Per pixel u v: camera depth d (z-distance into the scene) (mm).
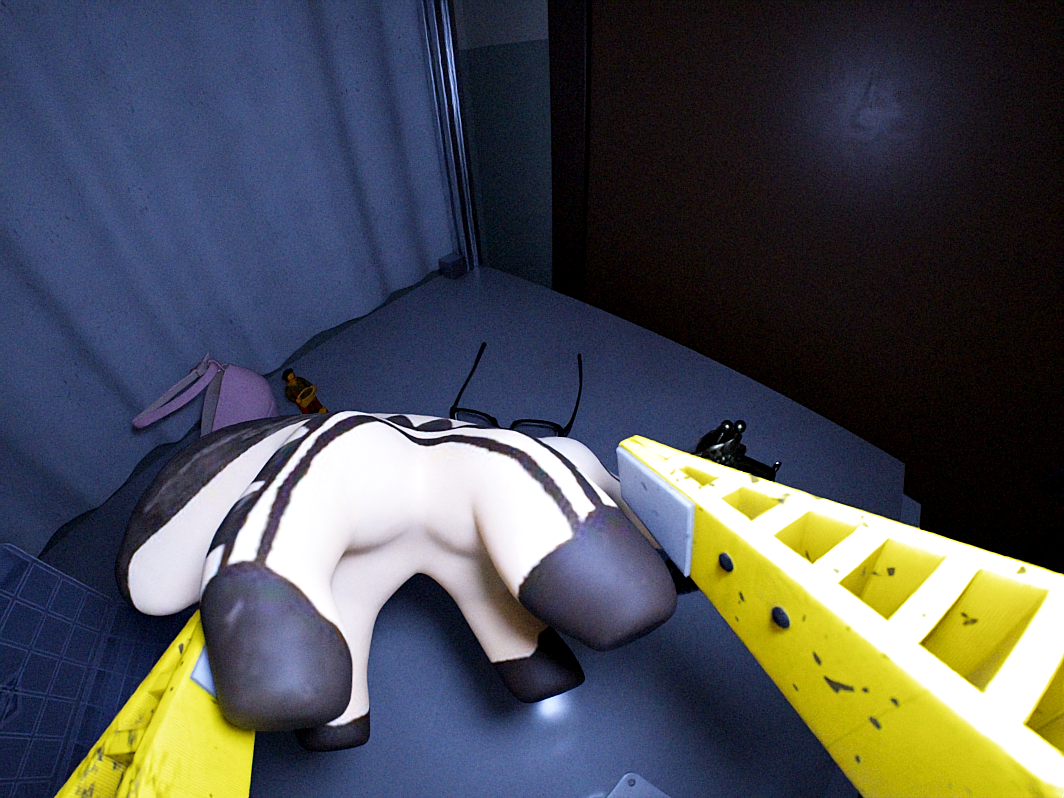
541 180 650
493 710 253
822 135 313
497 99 589
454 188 594
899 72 219
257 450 83
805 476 368
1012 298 243
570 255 697
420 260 686
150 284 353
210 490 74
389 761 226
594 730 238
